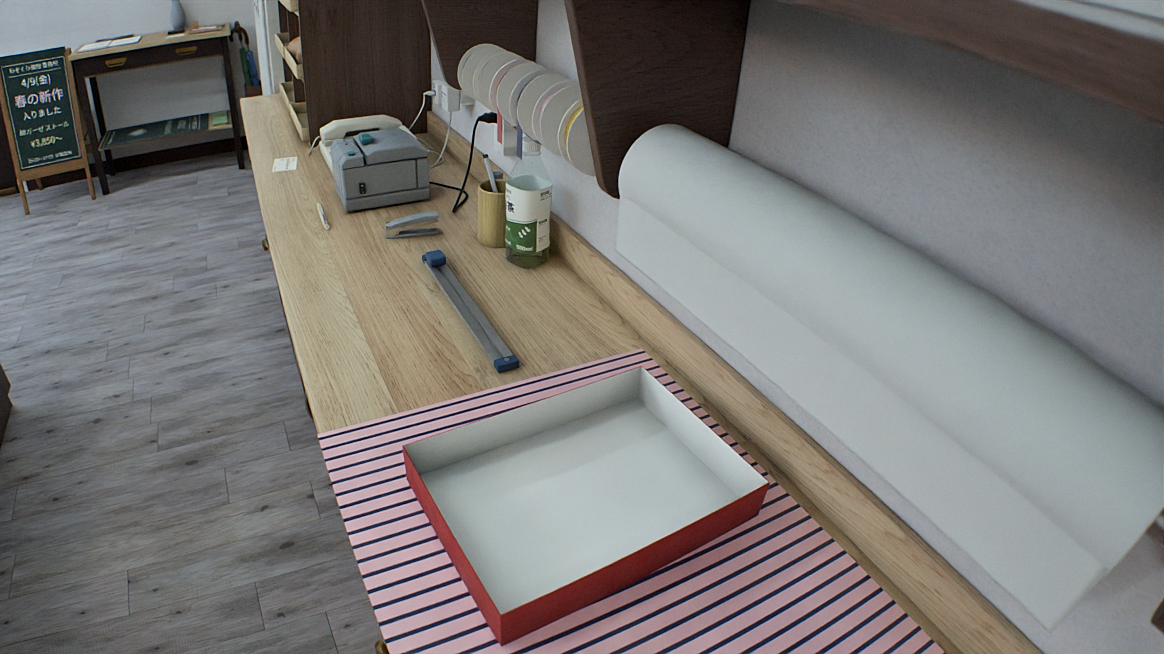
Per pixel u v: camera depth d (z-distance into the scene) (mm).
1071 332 405
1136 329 359
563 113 752
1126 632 383
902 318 374
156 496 1682
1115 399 281
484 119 1163
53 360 2136
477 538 614
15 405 1906
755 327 490
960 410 338
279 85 2011
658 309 879
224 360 2237
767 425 722
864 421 410
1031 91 392
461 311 939
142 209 3298
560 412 747
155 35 3352
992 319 342
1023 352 321
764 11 604
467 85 952
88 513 1588
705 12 596
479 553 599
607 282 983
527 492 669
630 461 716
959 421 340
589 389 753
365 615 1463
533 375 839
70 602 1345
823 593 578
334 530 1668
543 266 1085
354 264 1053
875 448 405
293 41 1586
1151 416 268
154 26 3457
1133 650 379
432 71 1574
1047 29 173
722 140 692
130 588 1417
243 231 3112
